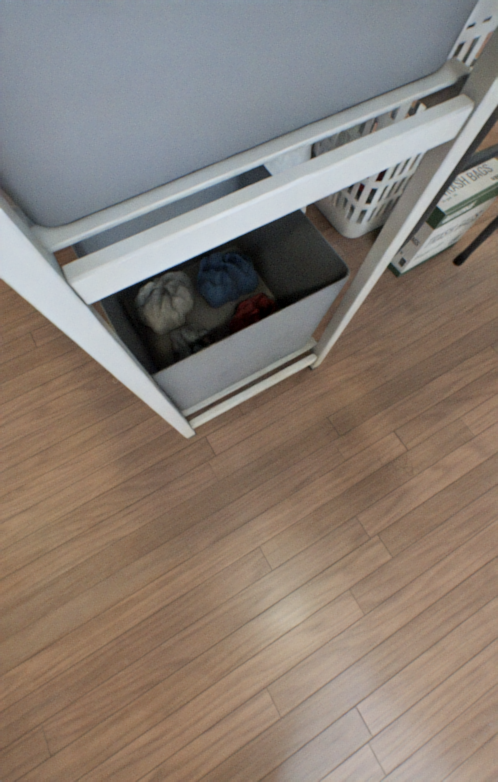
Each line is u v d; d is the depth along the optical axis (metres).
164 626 0.594
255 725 0.548
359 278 0.435
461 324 0.800
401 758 0.533
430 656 0.578
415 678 0.568
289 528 0.648
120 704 0.557
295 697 0.560
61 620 0.598
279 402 0.735
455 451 0.698
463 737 0.542
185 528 0.649
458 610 0.601
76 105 0.138
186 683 0.567
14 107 0.128
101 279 0.188
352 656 0.579
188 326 0.642
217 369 0.513
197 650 0.582
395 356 0.772
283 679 0.568
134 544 0.639
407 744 0.539
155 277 0.728
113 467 0.688
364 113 0.219
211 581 0.618
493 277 0.845
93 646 0.584
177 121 0.166
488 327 0.797
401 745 0.539
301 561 0.629
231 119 0.180
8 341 0.787
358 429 0.714
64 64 0.125
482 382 0.749
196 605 0.605
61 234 0.185
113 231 0.577
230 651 0.582
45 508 0.662
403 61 0.206
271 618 0.598
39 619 0.598
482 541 0.640
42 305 0.177
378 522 0.651
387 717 0.551
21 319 0.807
